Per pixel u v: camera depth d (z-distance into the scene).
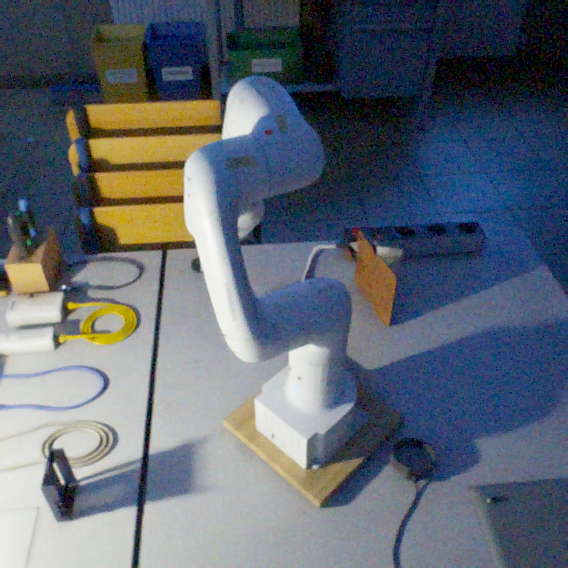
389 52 3.035
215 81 3.034
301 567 0.794
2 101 3.598
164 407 0.990
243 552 0.809
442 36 3.677
